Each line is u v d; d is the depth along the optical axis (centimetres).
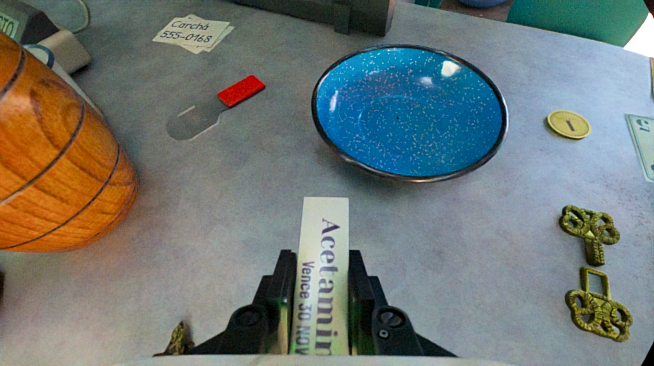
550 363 12.9
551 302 14.3
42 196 12.7
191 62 27.5
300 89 24.3
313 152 20.5
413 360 5.2
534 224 16.6
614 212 16.7
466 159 17.7
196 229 17.7
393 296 14.9
